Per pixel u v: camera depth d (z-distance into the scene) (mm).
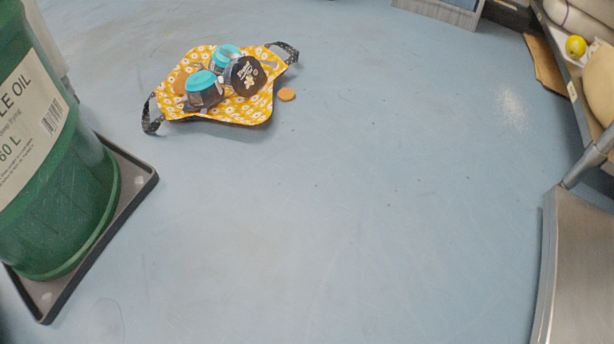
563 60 631
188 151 632
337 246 499
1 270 429
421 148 632
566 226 410
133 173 589
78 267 430
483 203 543
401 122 681
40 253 377
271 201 555
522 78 835
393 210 540
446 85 778
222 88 719
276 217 534
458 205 542
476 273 456
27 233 339
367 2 1144
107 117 716
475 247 486
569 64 618
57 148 367
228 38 942
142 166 595
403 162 608
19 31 265
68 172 398
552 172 588
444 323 409
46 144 342
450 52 900
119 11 1256
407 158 614
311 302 441
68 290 413
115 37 1042
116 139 662
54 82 370
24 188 313
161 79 809
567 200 443
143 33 1031
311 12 1062
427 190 565
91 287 437
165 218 531
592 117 474
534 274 442
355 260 483
